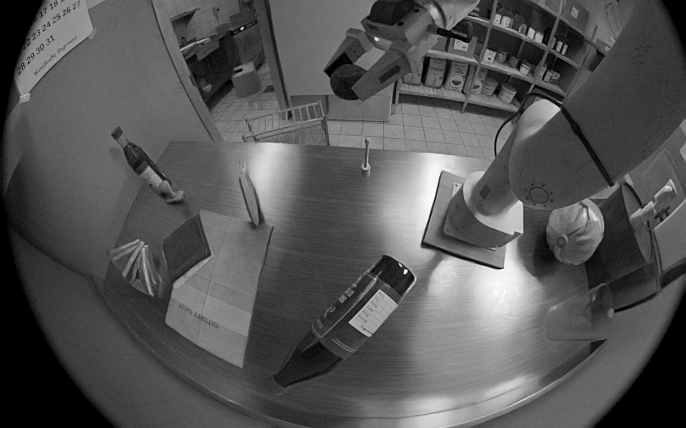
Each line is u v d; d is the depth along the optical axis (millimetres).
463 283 298
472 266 317
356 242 361
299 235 369
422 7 150
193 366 163
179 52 528
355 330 208
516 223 276
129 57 305
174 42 480
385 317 231
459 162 479
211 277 297
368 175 454
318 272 325
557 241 255
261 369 201
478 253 320
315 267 331
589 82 59
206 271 303
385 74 168
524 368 154
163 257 307
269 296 292
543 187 115
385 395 179
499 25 1265
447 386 176
